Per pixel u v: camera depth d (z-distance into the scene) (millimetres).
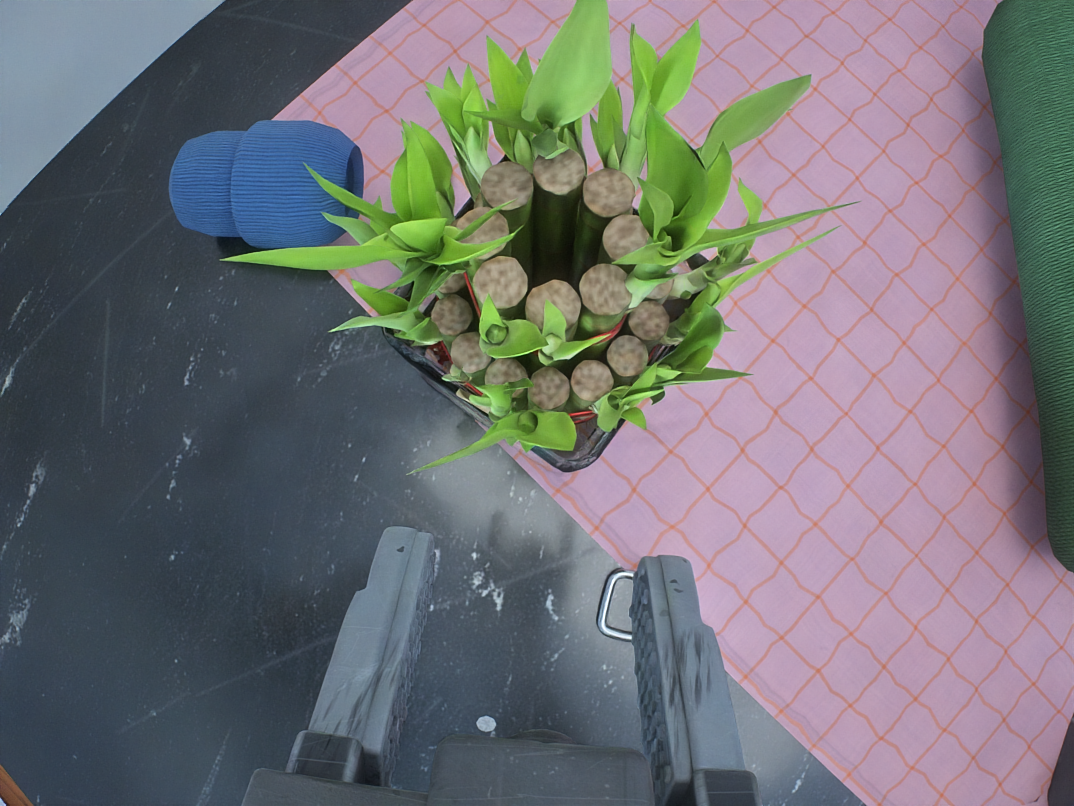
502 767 79
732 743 114
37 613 362
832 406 381
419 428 378
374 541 370
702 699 122
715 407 380
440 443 377
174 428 377
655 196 142
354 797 91
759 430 379
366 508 373
